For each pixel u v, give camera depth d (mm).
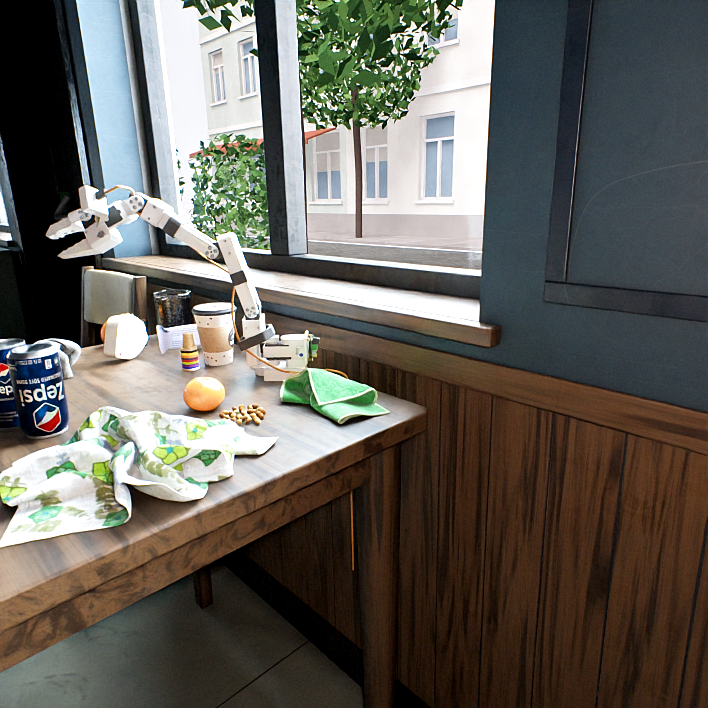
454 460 894
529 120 692
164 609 1475
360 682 1227
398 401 851
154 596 1524
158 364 1071
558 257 694
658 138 594
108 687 1250
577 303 688
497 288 773
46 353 727
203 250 887
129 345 1095
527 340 756
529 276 734
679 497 651
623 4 594
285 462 664
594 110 635
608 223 648
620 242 642
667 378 636
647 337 642
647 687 731
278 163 1314
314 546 1259
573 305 693
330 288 1124
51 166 2589
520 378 768
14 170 2493
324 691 1223
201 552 639
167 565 611
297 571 1339
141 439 637
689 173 580
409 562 1028
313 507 754
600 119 632
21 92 2461
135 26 1680
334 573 1221
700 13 548
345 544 1168
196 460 645
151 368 1047
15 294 2673
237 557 1564
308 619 1340
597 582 752
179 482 589
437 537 961
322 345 1080
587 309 686
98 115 1683
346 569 1184
